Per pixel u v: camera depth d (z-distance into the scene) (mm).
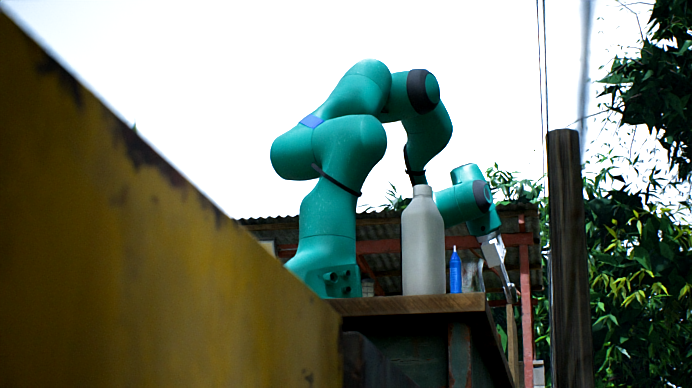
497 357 2368
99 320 295
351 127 2040
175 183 364
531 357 8049
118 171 315
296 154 2097
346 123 2051
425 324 1904
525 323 8132
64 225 276
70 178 281
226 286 416
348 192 2048
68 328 275
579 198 324
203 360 383
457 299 1835
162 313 344
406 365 1889
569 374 2255
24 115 257
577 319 2288
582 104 253
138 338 322
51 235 268
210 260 398
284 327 504
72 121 285
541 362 9896
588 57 227
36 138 263
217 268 406
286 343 506
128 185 322
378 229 8730
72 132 284
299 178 2133
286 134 2133
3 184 245
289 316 515
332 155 2042
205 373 384
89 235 292
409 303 1849
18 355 247
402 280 1957
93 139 298
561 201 2377
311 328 561
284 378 498
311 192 2050
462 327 1849
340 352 636
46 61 270
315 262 1960
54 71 275
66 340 273
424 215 1969
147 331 330
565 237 2349
